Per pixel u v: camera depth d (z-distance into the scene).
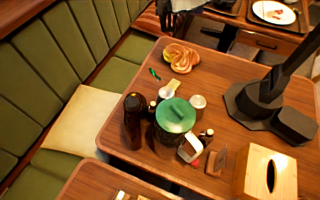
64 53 0.817
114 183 0.492
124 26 1.200
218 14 0.969
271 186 0.504
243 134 0.592
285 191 0.427
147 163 0.526
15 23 0.574
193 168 0.525
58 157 0.793
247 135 0.591
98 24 0.960
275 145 0.577
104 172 0.506
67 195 0.471
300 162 0.551
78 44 0.862
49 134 0.763
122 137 0.565
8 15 0.574
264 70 0.758
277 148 0.572
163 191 0.488
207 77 0.720
